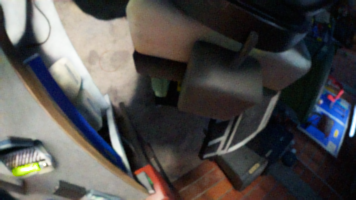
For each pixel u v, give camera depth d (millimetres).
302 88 885
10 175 171
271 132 2134
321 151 1700
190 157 2222
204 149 752
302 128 2183
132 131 900
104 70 996
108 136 1065
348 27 2941
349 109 1803
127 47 994
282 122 2527
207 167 2408
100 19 796
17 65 131
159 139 1657
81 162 263
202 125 1919
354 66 2586
